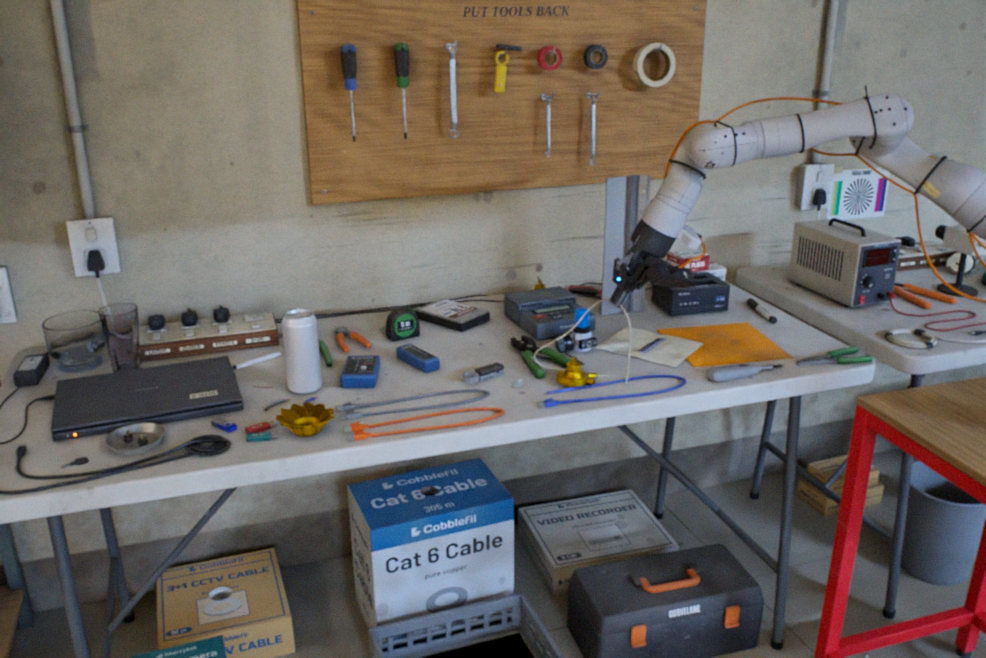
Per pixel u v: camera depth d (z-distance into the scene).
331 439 1.540
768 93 2.378
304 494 2.354
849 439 2.919
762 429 2.631
